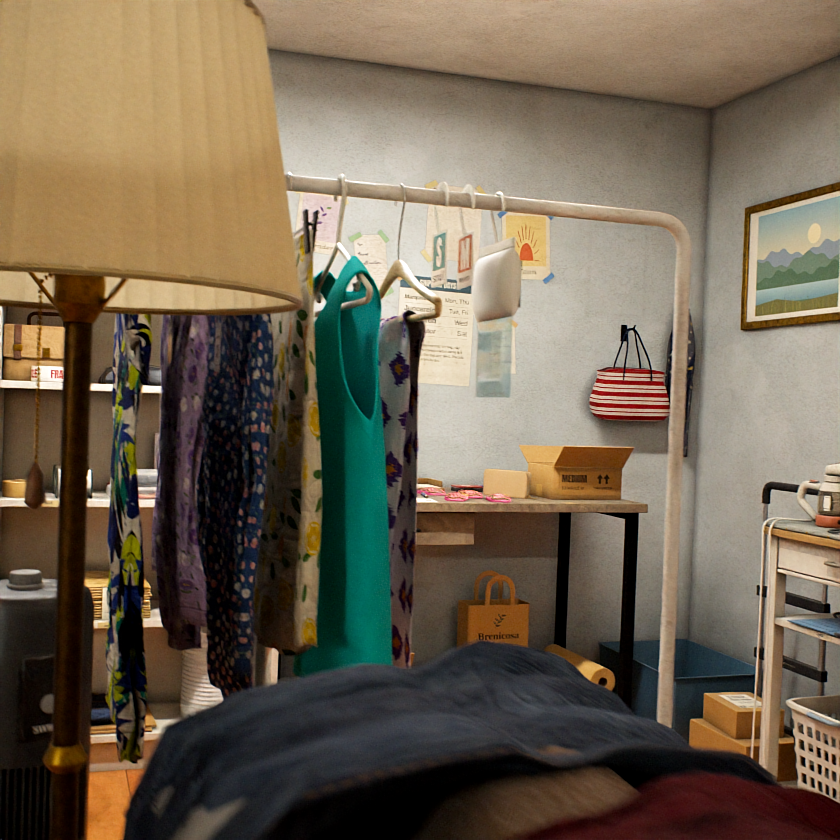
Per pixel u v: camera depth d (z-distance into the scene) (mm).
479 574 4110
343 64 3983
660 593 4468
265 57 904
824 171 3793
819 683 3462
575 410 4321
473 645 675
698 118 4449
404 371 1692
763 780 531
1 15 761
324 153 3972
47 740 1167
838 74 3738
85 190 751
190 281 780
